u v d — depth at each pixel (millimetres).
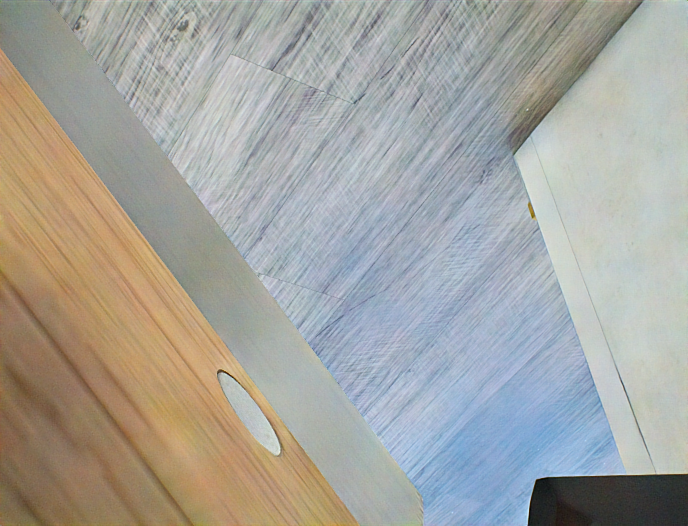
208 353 74
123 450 55
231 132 1677
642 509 74
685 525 73
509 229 1890
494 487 2397
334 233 1842
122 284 67
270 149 1709
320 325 1986
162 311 71
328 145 1718
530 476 2387
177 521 55
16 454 55
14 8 143
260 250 1846
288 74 1622
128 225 78
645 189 1507
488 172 1798
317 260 1879
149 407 57
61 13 1510
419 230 1864
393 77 1650
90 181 76
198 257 141
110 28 1535
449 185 1806
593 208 1584
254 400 76
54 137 76
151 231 127
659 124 1520
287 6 1547
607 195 1567
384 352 2058
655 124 1526
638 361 1431
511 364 2130
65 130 123
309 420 135
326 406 150
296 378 145
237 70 1606
